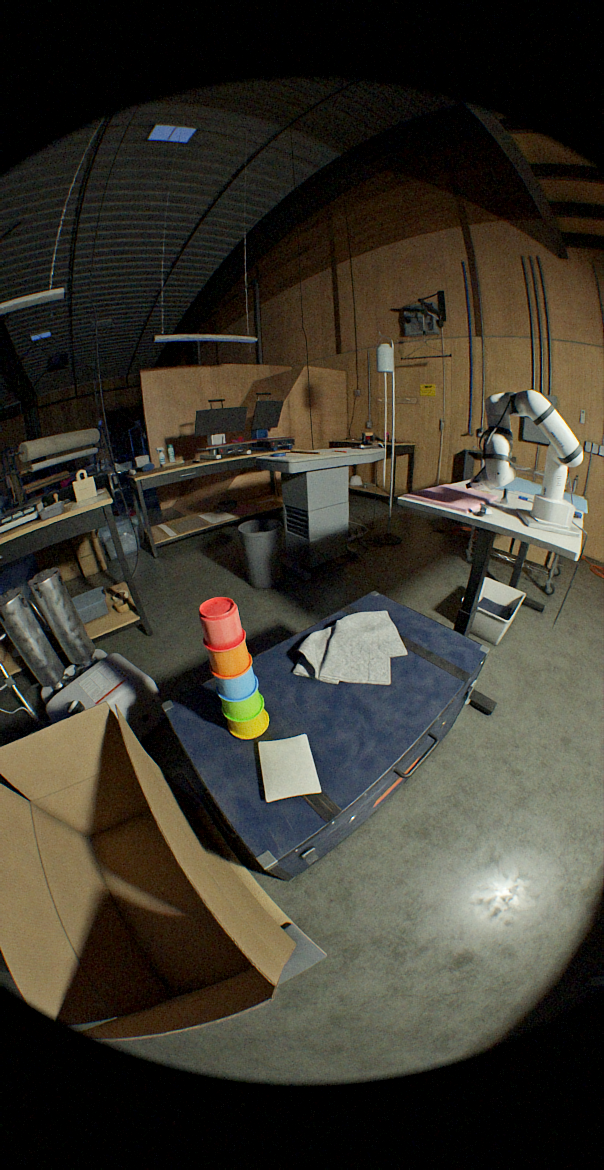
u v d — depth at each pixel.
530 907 0.341
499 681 1.255
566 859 0.435
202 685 0.760
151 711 1.083
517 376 2.320
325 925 0.461
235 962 0.285
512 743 0.944
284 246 3.484
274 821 0.442
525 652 1.398
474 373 2.704
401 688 0.724
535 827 0.601
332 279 3.339
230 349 6.257
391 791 0.757
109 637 1.696
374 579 2.224
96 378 9.163
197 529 3.001
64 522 1.164
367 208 2.047
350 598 2.012
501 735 0.992
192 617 1.886
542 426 0.583
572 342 1.601
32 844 0.290
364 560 2.517
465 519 0.855
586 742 0.820
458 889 0.498
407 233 2.046
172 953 0.275
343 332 3.790
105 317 5.148
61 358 5.579
